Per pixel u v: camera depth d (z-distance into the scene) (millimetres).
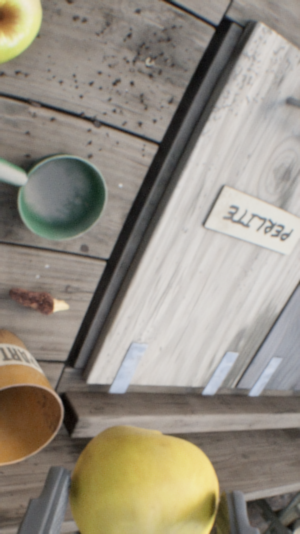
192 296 573
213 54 386
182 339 617
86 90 365
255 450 828
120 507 261
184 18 344
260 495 756
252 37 364
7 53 264
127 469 262
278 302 652
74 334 555
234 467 765
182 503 264
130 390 667
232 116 422
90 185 416
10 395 549
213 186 475
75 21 314
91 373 587
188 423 691
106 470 266
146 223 493
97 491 266
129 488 260
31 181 402
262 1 351
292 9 365
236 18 358
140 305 547
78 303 528
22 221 430
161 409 664
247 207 508
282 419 816
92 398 620
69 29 318
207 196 481
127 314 547
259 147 461
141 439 275
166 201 470
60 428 655
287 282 632
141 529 261
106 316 558
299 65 402
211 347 654
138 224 490
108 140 409
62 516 263
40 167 395
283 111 438
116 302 541
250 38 365
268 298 637
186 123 427
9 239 437
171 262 523
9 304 488
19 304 494
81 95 366
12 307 492
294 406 848
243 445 825
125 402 642
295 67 403
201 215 495
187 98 419
